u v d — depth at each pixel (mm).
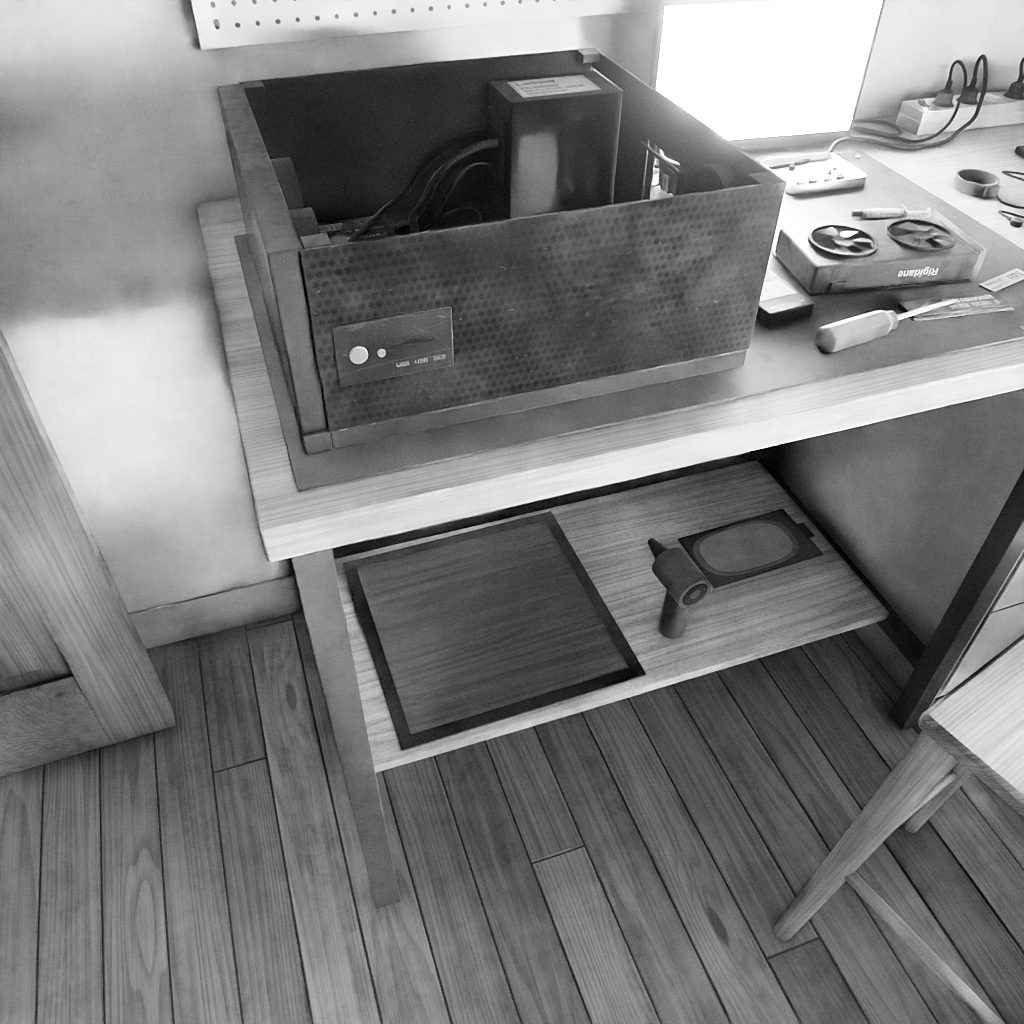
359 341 737
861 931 1364
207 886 1408
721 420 851
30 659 1388
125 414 1402
